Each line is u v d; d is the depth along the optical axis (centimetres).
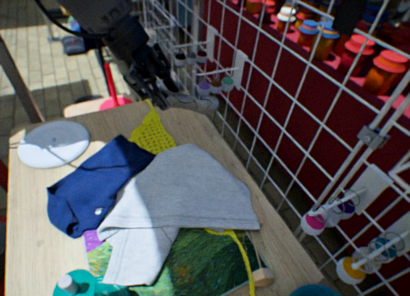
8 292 40.2
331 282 115.8
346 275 32.6
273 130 132.7
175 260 45.2
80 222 48.2
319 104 101.5
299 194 148.9
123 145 63.2
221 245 47.7
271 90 125.5
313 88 102.3
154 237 46.3
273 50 117.4
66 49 236.7
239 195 54.9
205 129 70.4
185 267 44.5
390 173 21.2
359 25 99.0
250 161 164.2
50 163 57.2
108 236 46.5
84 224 47.7
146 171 53.9
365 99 86.0
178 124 71.1
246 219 50.5
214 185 54.7
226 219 49.7
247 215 51.5
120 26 42.8
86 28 42.7
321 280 44.8
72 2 39.1
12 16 294.8
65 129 64.8
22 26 278.2
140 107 75.1
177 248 46.8
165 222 47.5
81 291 30.3
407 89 92.6
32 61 229.6
